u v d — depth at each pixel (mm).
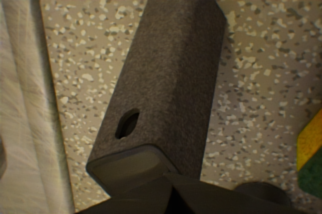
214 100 266
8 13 248
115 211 72
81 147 310
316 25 226
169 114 162
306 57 238
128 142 157
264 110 264
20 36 255
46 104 285
